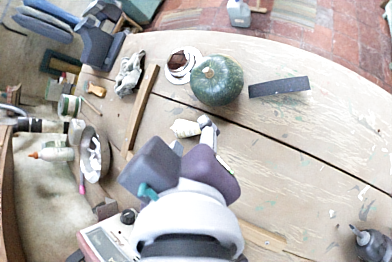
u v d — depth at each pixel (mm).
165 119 232
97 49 292
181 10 1332
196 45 215
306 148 140
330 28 662
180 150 165
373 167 89
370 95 94
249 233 150
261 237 142
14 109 420
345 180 110
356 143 106
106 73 338
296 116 148
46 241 168
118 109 294
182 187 54
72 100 384
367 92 97
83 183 386
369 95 95
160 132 235
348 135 113
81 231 138
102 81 345
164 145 69
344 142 115
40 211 225
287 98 154
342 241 94
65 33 753
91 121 359
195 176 58
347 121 114
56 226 226
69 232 239
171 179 54
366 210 84
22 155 334
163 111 235
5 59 503
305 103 143
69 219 276
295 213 138
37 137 504
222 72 143
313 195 130
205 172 57
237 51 184
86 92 371
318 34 724
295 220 136
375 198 80
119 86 273
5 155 153
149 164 50
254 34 976
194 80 162
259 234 144
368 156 95
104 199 317
